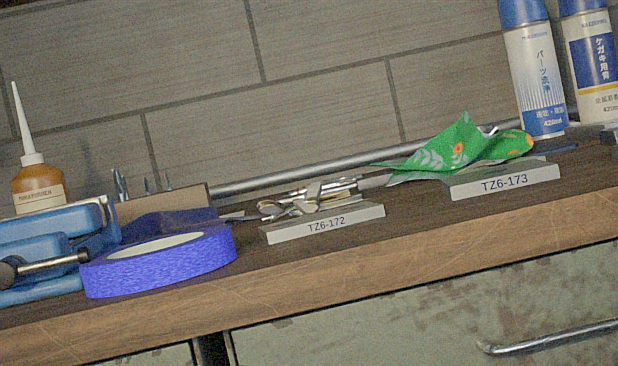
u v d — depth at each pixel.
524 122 1.185
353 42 1.354
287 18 1.344
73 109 1.327
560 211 0.576
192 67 1.337
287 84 1.350
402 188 0.910
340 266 0.566
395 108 1.366
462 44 1.368
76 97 1.326
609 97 1.177
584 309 0.602
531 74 1.160
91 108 1.329
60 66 1.322
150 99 1.335
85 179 1.335
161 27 1.330
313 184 0.903
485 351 0.574
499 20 1.370
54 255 0.649
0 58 1.314
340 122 1.360
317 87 1.354
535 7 1.153
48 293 0.650
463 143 0.930
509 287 0.597
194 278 0.586
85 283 0.607
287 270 0.564
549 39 1.162
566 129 1.046
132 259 0.577
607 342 0.605
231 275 0.562
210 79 1.340
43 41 1.318
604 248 0.601
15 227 0.719
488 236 0.573
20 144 1.324
